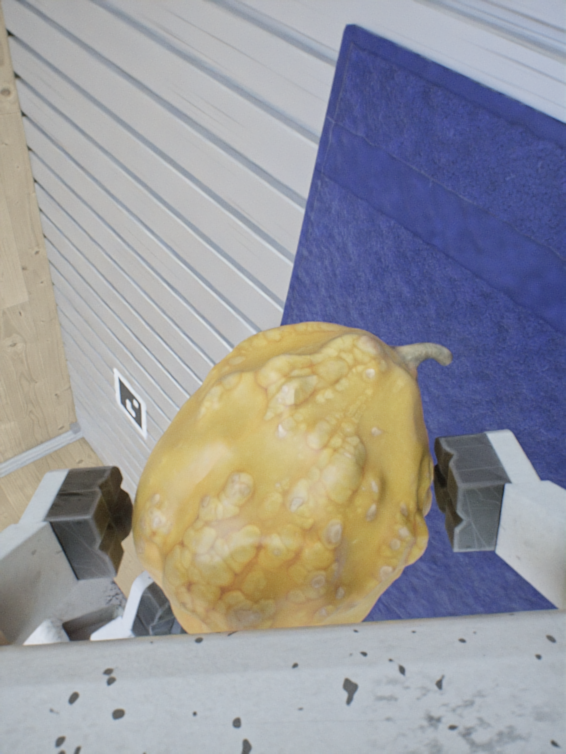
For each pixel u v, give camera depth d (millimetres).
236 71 378
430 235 309
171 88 442
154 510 105
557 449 304
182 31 404
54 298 935
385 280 349
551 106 240
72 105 588
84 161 623
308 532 96
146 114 486
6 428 1058
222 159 430
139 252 611
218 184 448
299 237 394
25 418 1076
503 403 319
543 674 59
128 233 613
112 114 546
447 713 57
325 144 340
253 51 359
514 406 314
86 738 59
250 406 107
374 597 109
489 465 100
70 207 712
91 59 519
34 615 102
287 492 98
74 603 201
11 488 1097
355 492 99
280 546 95
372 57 291
